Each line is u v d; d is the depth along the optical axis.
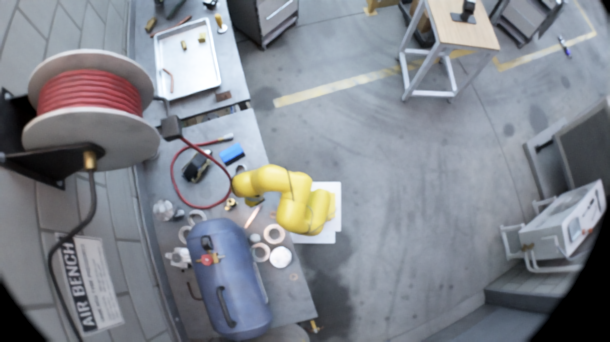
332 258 1.912
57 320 0.399
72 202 0.701
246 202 1.115
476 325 1.362
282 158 2.212
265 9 2.133
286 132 2.290
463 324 1.489
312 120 2.321
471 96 2.362
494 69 2.471
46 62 0.461
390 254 1.898
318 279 1.854
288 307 1.053
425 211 2.006
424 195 2.055
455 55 2.534
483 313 1.476
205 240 0.888
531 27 2.256
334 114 2.335
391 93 2.393
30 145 0.466
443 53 2.380
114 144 0.592
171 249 1.156
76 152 0.542
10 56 0.530
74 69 0.519
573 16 2.866
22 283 0.353
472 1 1.527
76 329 0.417
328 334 1.674
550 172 1.950
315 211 0.997
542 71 2.460
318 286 1.833
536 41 2.626
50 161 0.536
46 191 0.591
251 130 1.367
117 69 0.578
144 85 0.664
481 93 2.371
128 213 1.045
